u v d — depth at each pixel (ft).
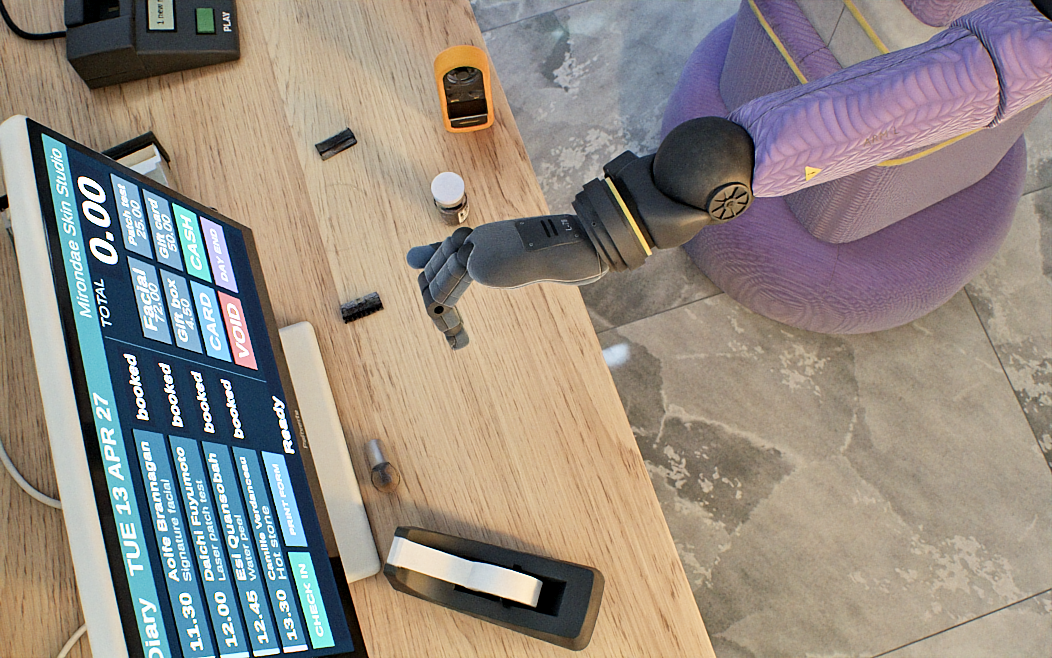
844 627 4.886
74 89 3.172
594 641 2.592
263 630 2.037
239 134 3.089
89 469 1.781
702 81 5.168
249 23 3.213
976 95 2.137
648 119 5.773
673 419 5.241
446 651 2.601
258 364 2.467
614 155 5.713
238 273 2.557
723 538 5.046
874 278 4.833
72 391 1.826
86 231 2.043
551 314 2.865
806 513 5.063
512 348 2.840
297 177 3.034
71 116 3.141
